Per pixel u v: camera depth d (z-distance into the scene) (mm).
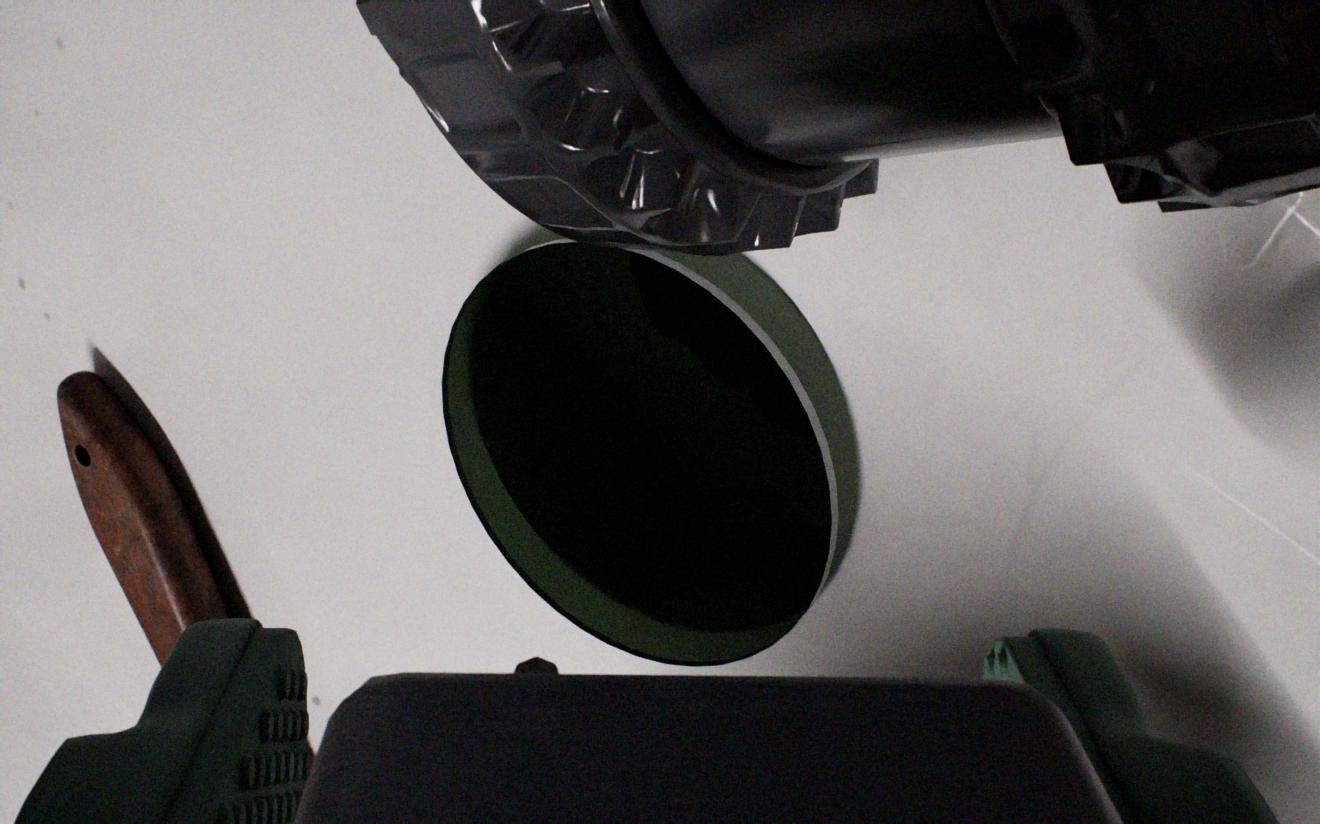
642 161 157
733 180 159
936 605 237
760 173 161
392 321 272
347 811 64
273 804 154
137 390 315
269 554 314
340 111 259
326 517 301
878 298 222
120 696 362
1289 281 192
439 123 157
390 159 258
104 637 356
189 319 299
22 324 326
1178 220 196
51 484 343
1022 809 66
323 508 300
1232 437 204
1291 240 190
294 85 262
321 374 286
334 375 284
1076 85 124
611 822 64
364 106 256
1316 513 202
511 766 68
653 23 146
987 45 134
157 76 278
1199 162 131
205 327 297
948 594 236
